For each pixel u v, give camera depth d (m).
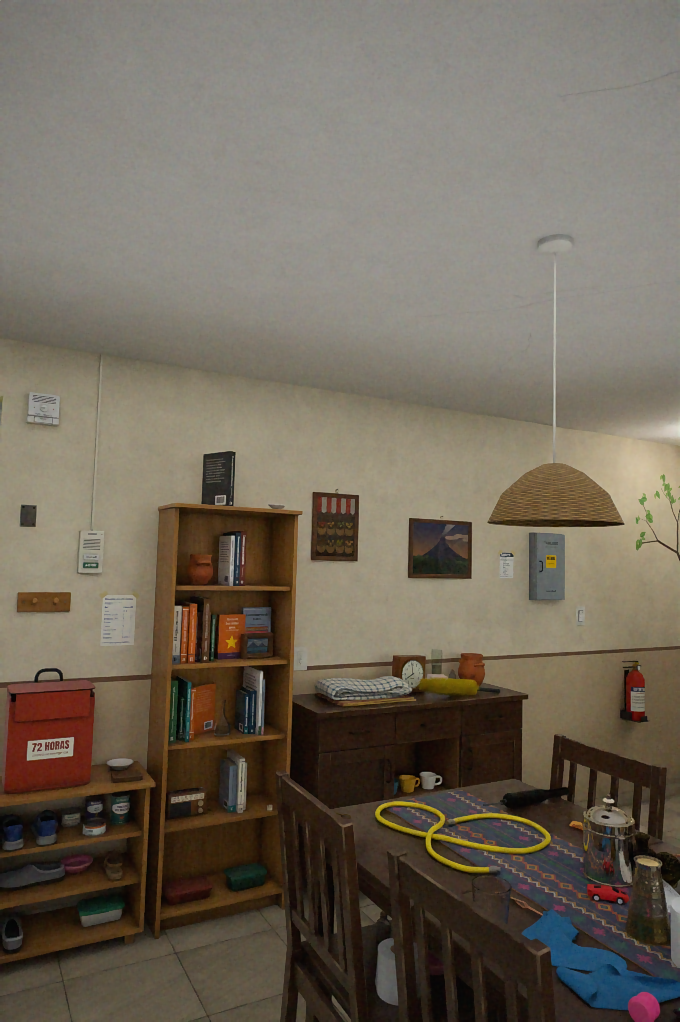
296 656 3.342
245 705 3.018
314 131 1.394
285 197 1.653
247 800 3.103
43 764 2.561
